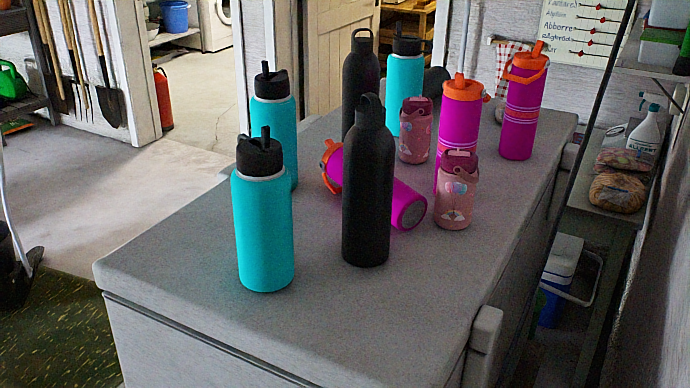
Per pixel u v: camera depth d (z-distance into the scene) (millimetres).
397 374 792
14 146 3950
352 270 993
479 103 1103
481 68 2584
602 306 1976
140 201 3335
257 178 844
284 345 840
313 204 1184
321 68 3437
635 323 1436
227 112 4543
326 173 1214
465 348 931
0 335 2374
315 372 825
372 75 1260
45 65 4068
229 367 928
